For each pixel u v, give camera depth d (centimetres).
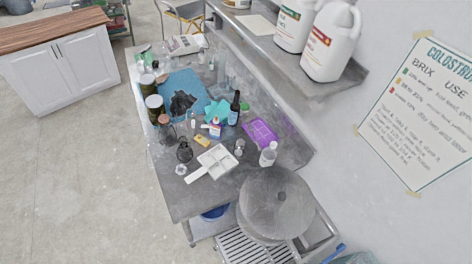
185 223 95.1
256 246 117.4
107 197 164.6
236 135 110.7
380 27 54.9
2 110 207.7
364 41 61.2
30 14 378.9
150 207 164.8
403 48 50.9
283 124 112.6
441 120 46.4
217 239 118.1
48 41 164.8
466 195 44.8
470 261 46.7
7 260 122.1
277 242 73.0
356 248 87.1
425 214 55.5
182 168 95.4
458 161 44.7
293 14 60.6
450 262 51.2
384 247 72.4
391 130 60.7
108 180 174.4
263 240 72.2
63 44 177.6
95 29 189.7
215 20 143.0
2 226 135.0
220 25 147.9
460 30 38.5
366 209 77.8
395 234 66.8
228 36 145.3
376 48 58.3
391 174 64.5
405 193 60.7
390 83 57.1
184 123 112.3
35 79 177.6
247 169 98.5
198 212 83.5
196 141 105.7
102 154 190.0
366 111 68.3
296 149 108.1
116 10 313.1
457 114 42.8
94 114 220.0
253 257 113.1
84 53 197.3
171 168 94.7
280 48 70.7
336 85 60.6
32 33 168.6
